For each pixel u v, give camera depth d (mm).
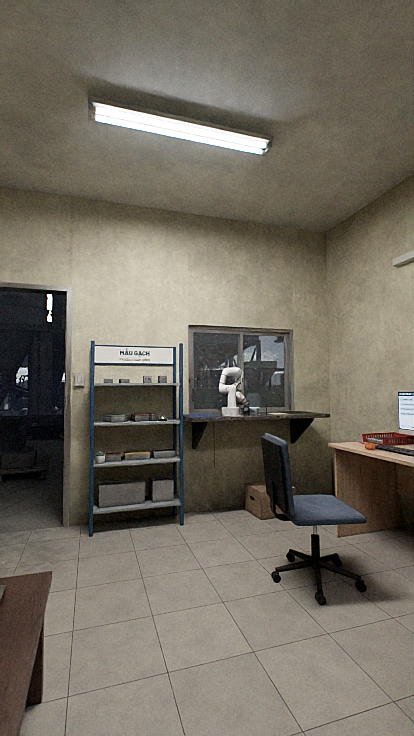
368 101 2239
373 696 1394
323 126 2451
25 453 4985
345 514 2109
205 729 1264
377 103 2255
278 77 2062
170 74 2038
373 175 3021
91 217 3365
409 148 2682
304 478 3875
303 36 1822
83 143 2605
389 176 3037
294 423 3776
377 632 1759
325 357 4037
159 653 1629
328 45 1871
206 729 1264
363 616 1883
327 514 2104
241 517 3343
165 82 2091
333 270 3986
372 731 1252
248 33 1805
